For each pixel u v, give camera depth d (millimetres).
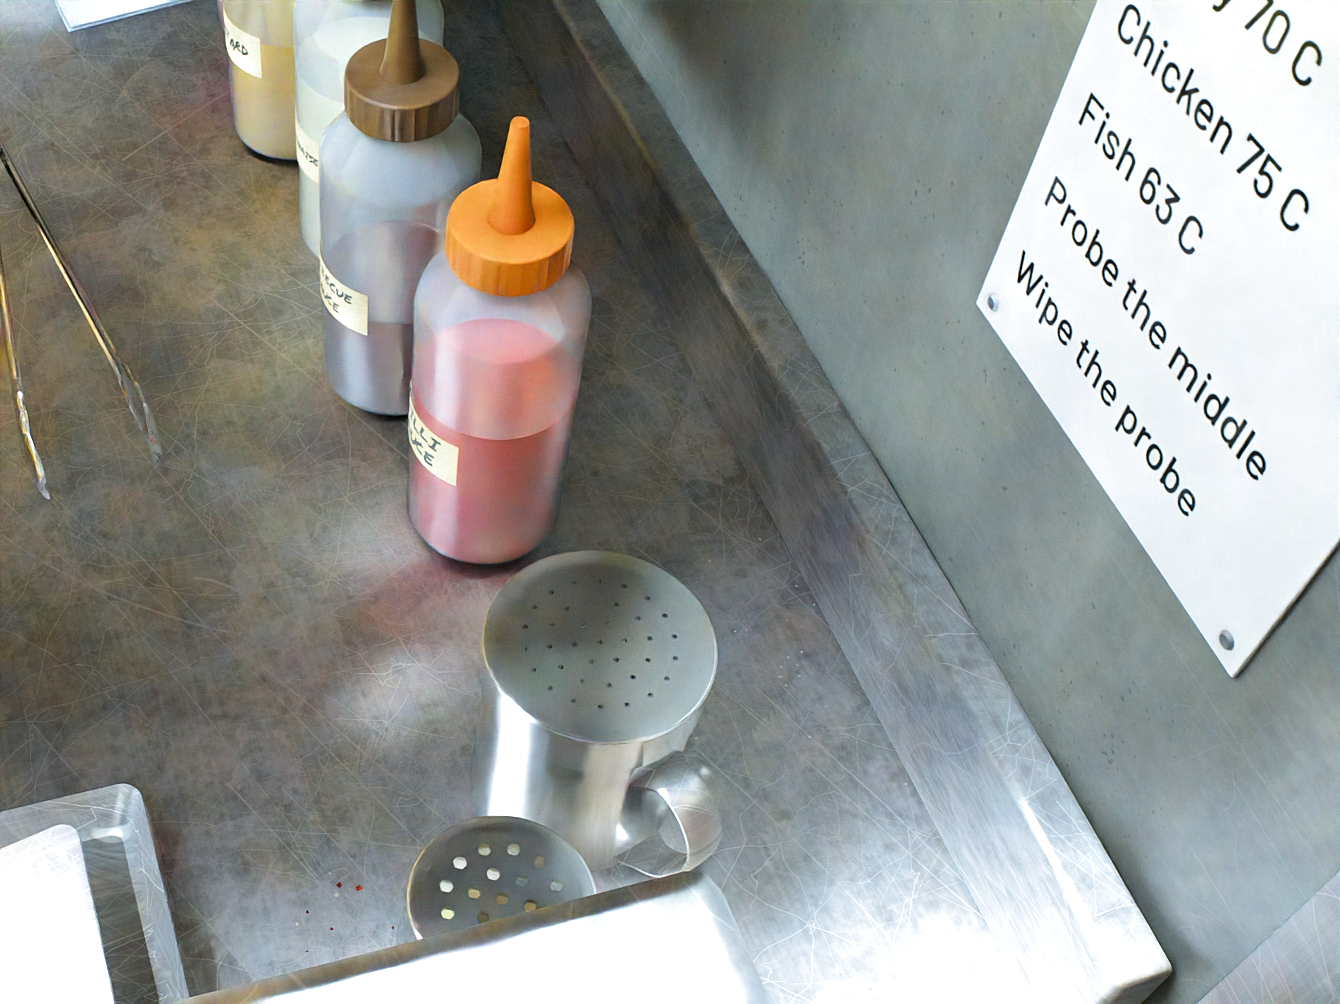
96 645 652
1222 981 478
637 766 524
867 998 558
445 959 212
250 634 652
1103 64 439
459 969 211
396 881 589
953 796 574
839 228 610
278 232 782
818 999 559
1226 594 439
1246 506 424
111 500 693
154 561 674
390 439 706
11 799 614
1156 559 466
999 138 499
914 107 541
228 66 854
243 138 813
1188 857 485
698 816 530
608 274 759
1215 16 394
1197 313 426
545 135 815
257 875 593
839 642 637
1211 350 424
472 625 651
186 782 615
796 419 630
